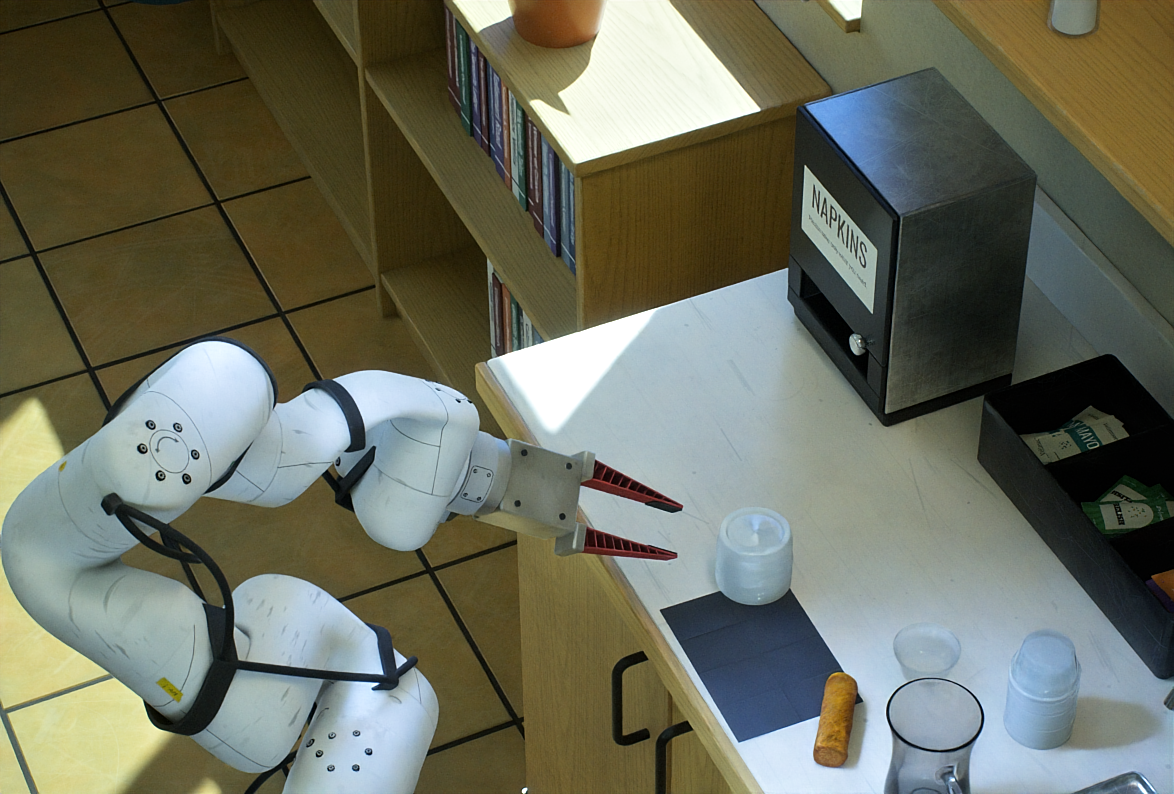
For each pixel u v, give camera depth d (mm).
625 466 2769
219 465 2076
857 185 2678
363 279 4413
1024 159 2954
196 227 4515
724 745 2498
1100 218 2841
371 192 4179
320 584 3912
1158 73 2397
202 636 2069
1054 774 2469
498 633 3838
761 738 2503
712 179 3364
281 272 4427
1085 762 2479
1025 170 2677
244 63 4726
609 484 2541
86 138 4696
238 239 4494
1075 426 2758
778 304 2953
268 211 4544
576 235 3345
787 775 2471
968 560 2667
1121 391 2760
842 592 2637
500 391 2855
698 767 2687
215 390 2097
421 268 4289
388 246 4256
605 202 3312
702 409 2831
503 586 3905
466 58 3813
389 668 2174
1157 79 2391
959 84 3043
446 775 3650
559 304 3628
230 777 3652
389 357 4272
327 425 2251
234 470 2172
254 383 2133
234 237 4498
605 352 2898
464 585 3907
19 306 4371
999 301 2761
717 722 2519
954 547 2680
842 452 2781
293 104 4610
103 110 4756
